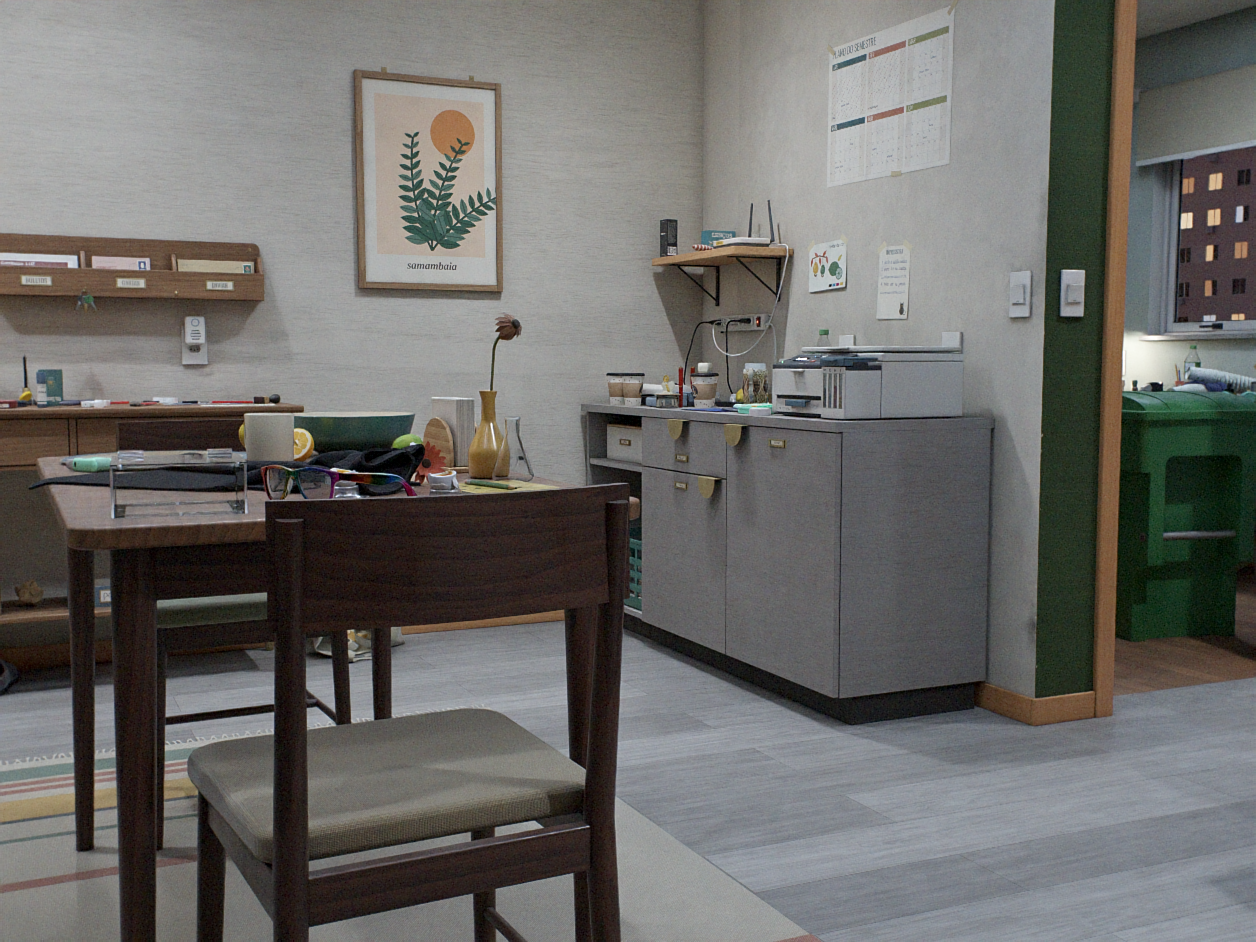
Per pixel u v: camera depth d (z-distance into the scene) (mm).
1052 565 3434
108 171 4078
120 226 4103
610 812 1457
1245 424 4437
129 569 1529
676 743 3273
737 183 4712
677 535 4132
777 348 4508
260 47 4238
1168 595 4532
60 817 2751
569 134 4700
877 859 2518
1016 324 3453
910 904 2313
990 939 2177
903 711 3504
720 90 4799
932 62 3723
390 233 4443
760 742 3282
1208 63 6231
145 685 1547
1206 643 4453
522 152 4632
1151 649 4356
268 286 4302
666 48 4834
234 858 1477
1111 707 3536
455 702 3666
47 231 4020
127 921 1561
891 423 3395
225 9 4186
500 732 1684
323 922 1321
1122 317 3451
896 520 3425
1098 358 3447
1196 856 2547
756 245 4377
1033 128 3375
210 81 4183
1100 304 3436
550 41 4645
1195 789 2942
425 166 4477
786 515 3552
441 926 2212
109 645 4169
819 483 3404
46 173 4007
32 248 3995
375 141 4400
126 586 1530
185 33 4142
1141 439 4349
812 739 3309
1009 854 2548
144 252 4126
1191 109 6238
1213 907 2313
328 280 4381
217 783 1494
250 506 1678
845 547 3364
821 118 4225
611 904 1459
